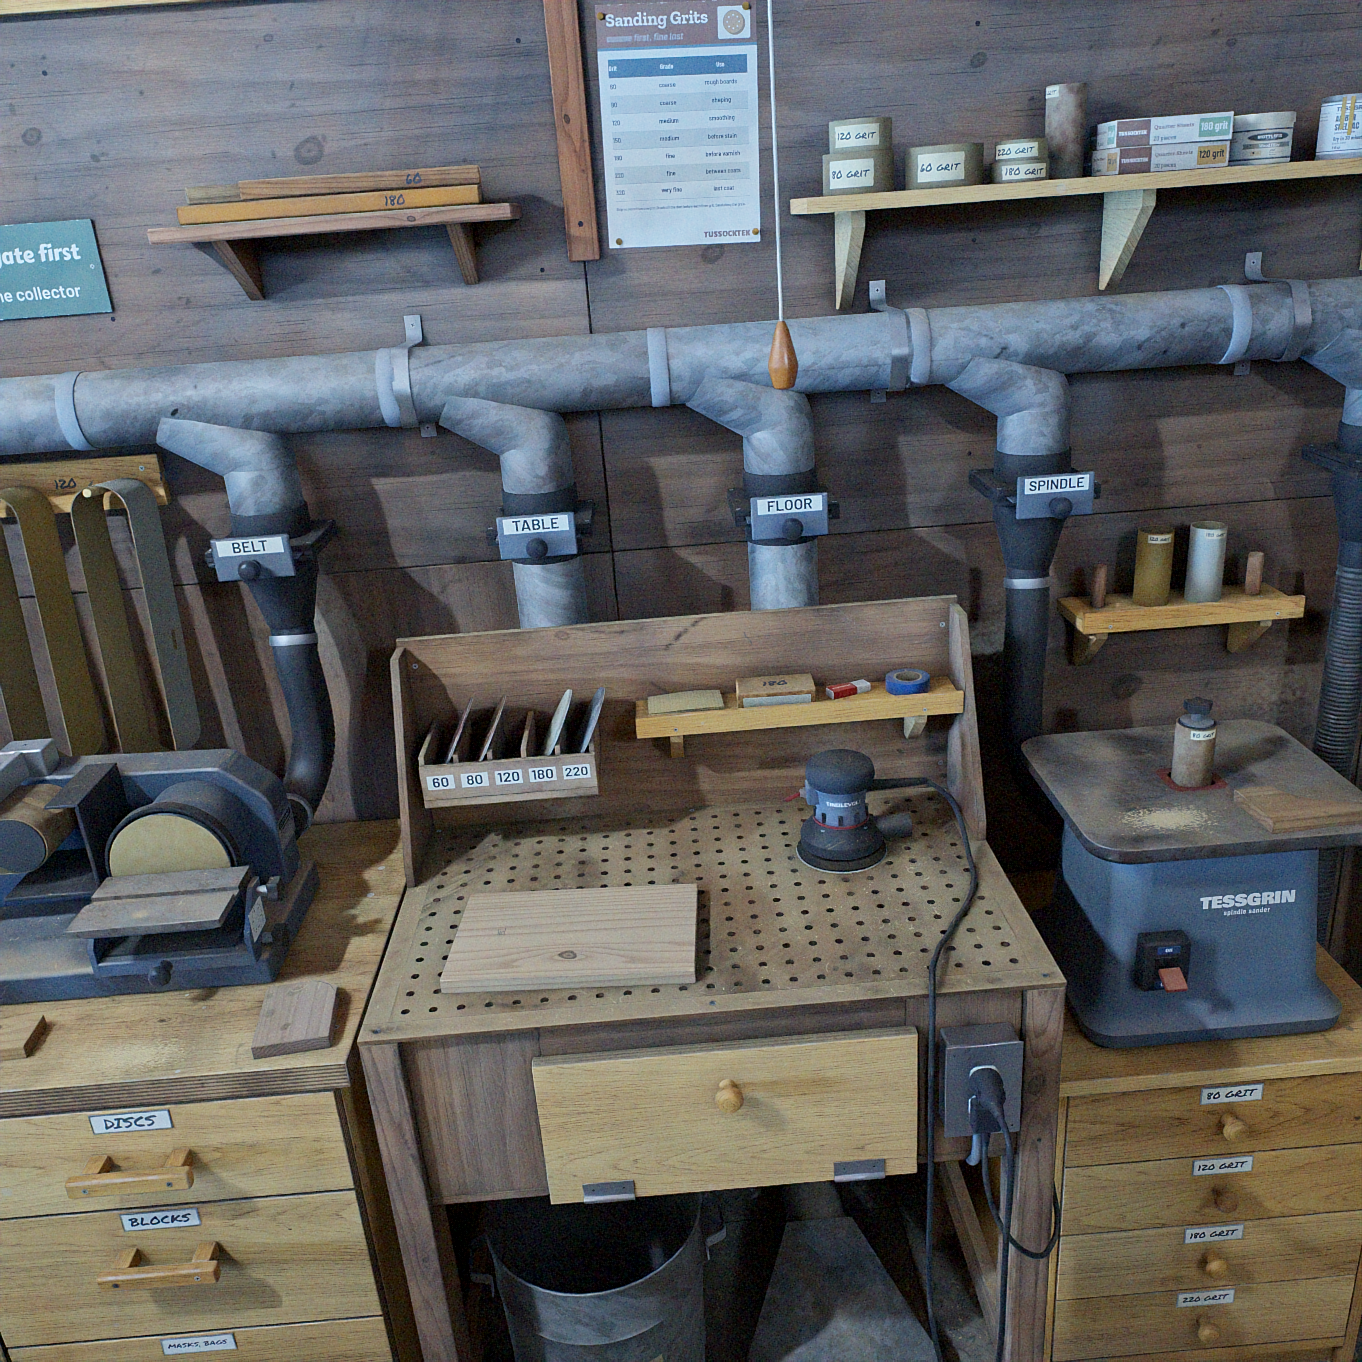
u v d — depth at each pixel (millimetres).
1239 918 1562
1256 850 1469
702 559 1818
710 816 1755
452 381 1561
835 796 1566
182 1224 1458
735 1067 1349
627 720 1732
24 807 1529
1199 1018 1591
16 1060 1428
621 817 1771
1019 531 1679
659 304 1679
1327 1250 1692
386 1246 1560
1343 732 1826
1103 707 1940
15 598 1742
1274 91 1612
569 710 1722
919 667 1721
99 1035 1462
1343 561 1752
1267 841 1465
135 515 1646
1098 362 1600
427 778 1597
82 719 1755
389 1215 1587
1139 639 1899
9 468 1704
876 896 1524
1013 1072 1342
